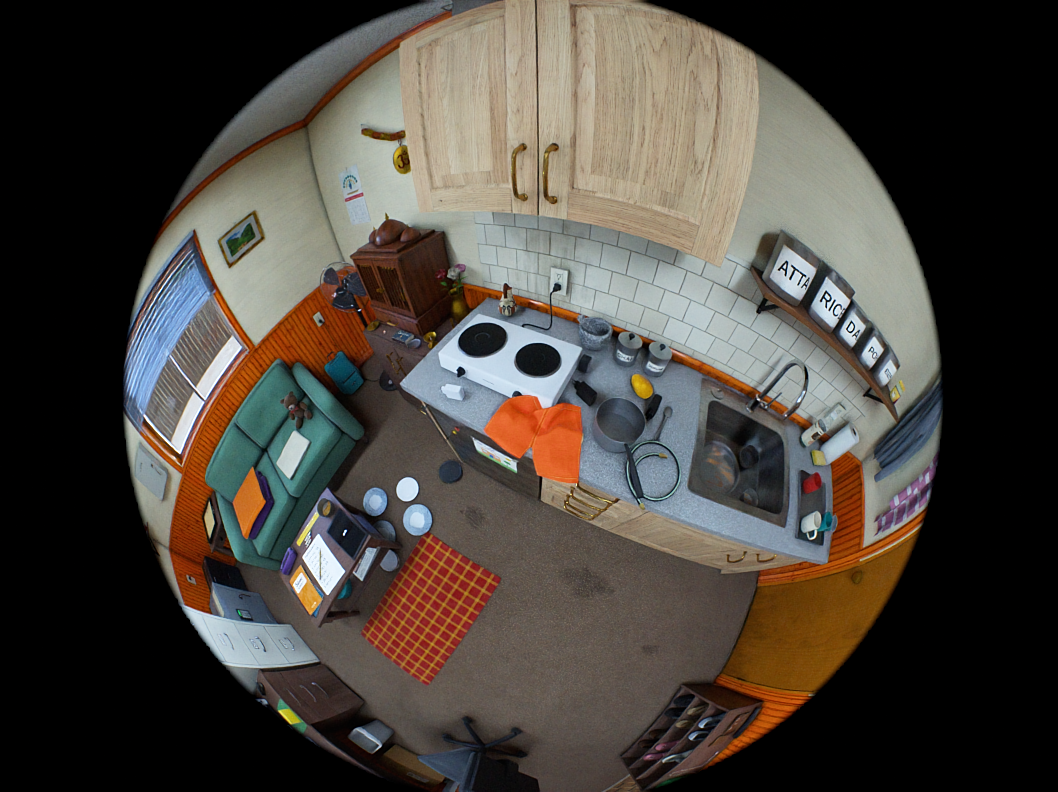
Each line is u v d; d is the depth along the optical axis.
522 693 0.765
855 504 0.454
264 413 1.143
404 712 0.529
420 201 0.579
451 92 0.265
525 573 1.260
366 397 1.995
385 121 0.535
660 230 0.401
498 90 0.256
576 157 0.358
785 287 0.391
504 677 0.841
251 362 1.092
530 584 1.220
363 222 1.140
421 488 1.556
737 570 0.939
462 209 0.560
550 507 1.497
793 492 0.588
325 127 0.514
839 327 0.338
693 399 0.851
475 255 1.050
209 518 0.593
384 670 0.749
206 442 0.726
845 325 0.310
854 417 0.483
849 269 0.249
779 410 0.791
